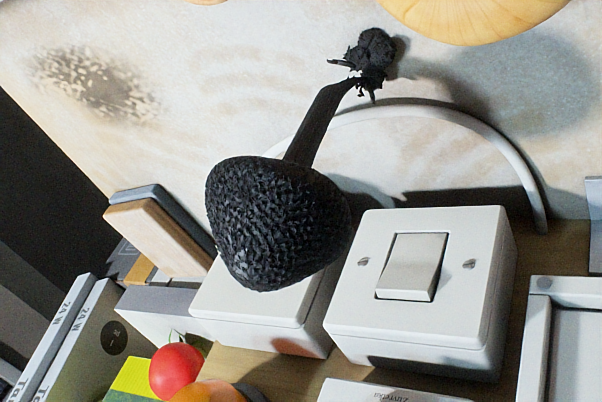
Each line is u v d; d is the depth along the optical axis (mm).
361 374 306
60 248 1711
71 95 400
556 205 311
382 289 280
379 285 284
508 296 288
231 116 354
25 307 1243
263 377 335
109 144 432
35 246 1643
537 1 174
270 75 314
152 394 672
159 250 482
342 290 299
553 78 252
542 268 301
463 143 301
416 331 260
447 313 260
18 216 1603
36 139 1660
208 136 379
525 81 258
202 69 331
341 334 286
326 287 324
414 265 287
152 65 344
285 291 315
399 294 277
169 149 408
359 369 309
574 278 263
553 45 240
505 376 269
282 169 193
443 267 280
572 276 264
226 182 200
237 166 197
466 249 281
